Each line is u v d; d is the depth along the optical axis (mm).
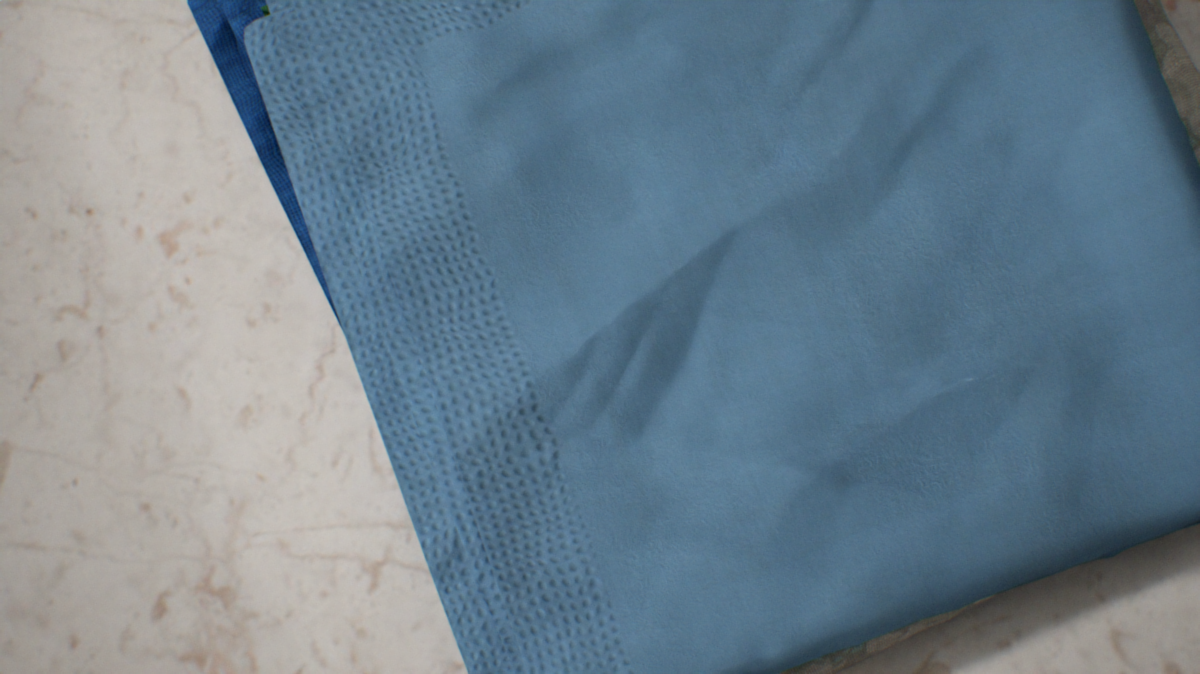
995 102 684
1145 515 667
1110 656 675
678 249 678
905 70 686
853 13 689
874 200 680
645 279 676
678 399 671
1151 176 676
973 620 677
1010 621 677
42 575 681
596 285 676
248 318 693
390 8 690
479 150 683
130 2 709
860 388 671
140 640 677
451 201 681
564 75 687
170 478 685
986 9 689
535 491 667
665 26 689
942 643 676
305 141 687
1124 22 684
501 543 665
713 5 690
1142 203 675
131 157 701
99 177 700
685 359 673
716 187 681
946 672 675
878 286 676
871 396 670
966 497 666
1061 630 676
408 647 677
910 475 667
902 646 676
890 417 669
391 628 678
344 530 682
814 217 679
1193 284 671
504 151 683
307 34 690
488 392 672
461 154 683
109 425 688
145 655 677
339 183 684
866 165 682
